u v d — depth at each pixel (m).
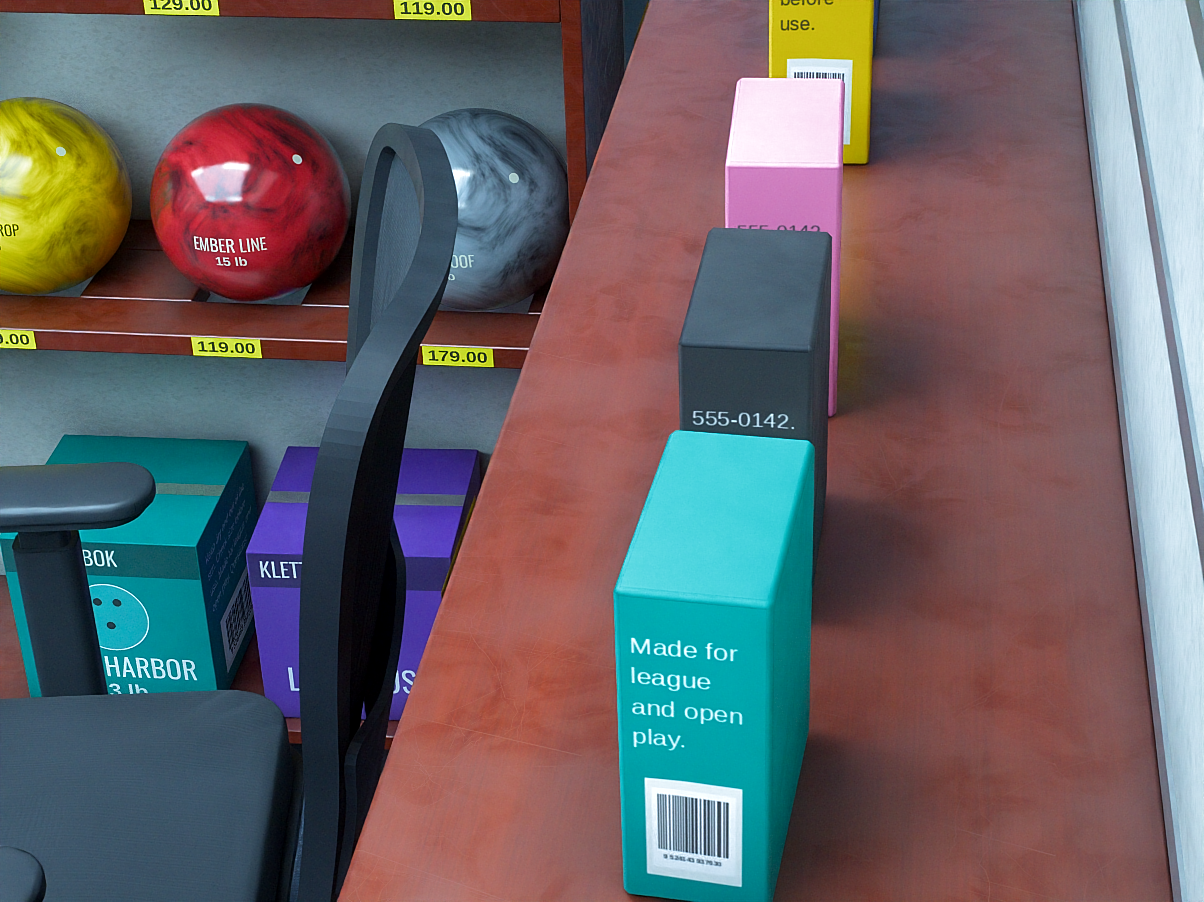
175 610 2.621
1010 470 0.785
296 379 2.739
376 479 1.573
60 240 2.419
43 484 2.050
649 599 0.553
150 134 2.595
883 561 0.740
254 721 2.078
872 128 1.046
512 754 0.659
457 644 0.707
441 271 1.570
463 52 2.491
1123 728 0.661
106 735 2.050
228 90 2.553
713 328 0.669
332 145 2.571
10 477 2.062
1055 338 0.867
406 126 1.788
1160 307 0.708
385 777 0.652
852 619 0.712
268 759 2.040
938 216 0.963
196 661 2.656
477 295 2.379
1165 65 0.725
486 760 0.657
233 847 1.932
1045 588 0.723
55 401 2.804
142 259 2.559
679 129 1.052
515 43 2.477
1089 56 1.063
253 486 2.798
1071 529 0.752
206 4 2.199
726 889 0.596
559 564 0.744
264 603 2.589
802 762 0.652
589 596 0.727
